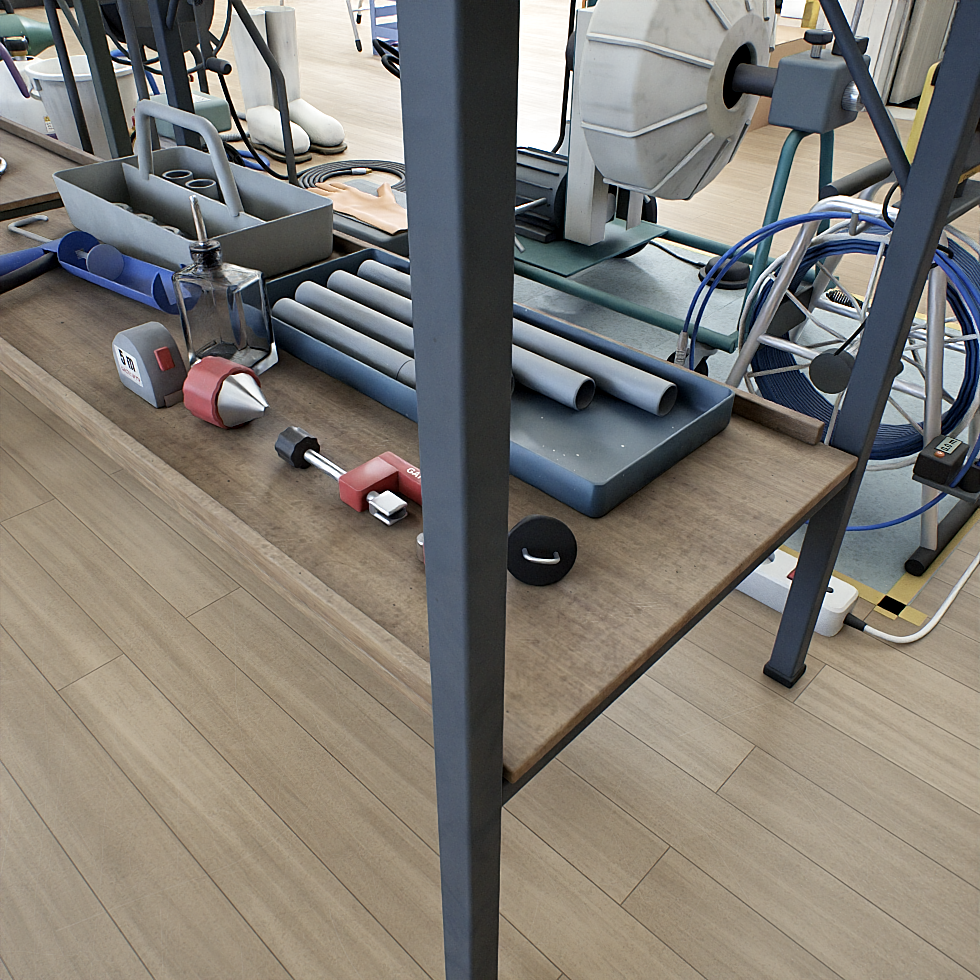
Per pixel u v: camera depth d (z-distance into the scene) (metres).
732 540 0.653
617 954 0.701
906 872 0.760
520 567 0.604
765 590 1.017
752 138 2.710
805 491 0.704
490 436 0.339
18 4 4.738
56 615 1.008
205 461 0.734
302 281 0.986
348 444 0.757
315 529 0.661
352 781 0.829
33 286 1.025
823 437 1.163
